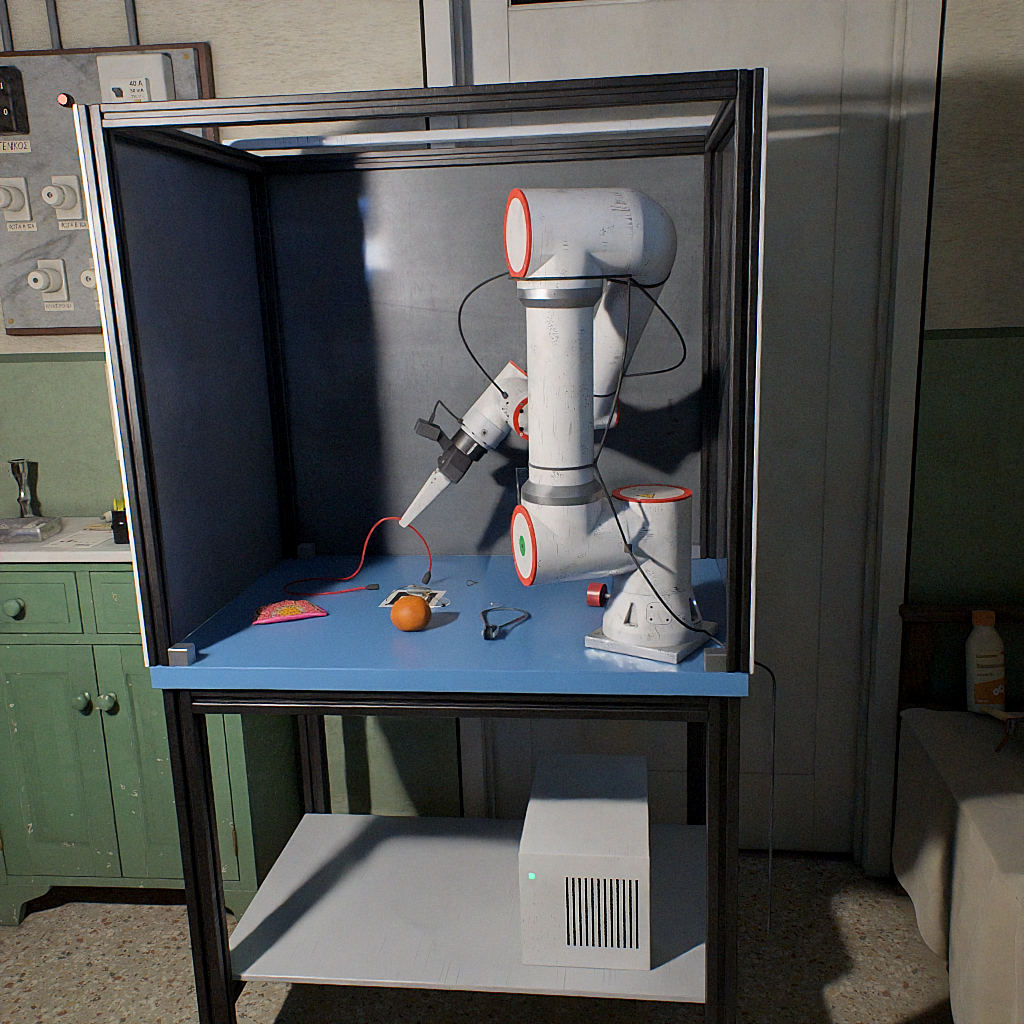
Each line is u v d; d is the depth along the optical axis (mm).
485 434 1748
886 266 2016
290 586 1870
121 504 2003
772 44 1982
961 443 2035
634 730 2345
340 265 1936
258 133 2046
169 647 1494
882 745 2199
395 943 1726
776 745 2315
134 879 2147
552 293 1309
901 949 2033
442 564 1981
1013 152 1904
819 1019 1851
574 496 1383
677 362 1906
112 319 1378
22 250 2104
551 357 1344
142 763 2091
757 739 2317
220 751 2055
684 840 2007
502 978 1632
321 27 1986
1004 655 2125
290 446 2020
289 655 1520
